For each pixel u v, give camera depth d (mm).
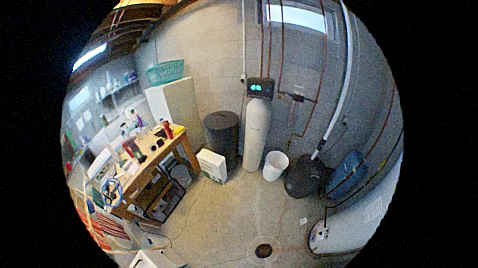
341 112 654
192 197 1161
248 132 1037
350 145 725
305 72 671
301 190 921
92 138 825
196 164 1345
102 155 522
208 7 525
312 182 783
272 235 749
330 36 335
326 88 639
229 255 597
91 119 766
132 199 472
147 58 1289
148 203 679
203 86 1245
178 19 676
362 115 479
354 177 504
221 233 816
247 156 1246
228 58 903
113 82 1115
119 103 1530
